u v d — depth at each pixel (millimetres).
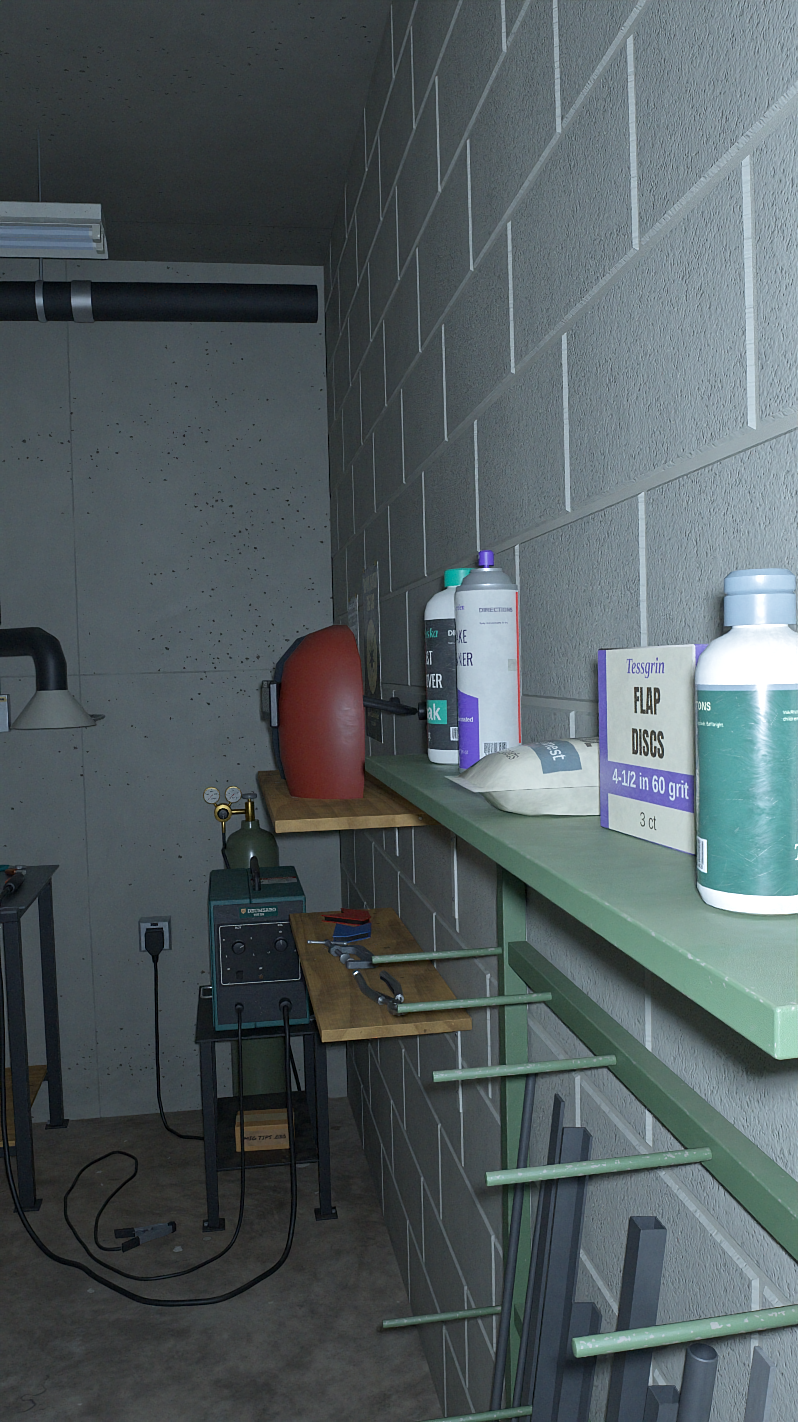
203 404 3456
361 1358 2235
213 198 2959
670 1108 844
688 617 852
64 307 3092
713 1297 841
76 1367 2218
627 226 943
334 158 2743
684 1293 897
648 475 927
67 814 3445
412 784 1000
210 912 2763
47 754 3426
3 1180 3071
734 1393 807
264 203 3003
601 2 979
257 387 3482
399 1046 2439
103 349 3396
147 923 3440
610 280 1000
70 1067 3483
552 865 586
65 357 3378
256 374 3479
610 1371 1086
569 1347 1100
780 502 705
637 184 927
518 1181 747
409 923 2243
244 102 2449
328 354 3428
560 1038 1226
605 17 971
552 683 1213
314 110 2496
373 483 2539
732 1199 805
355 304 2748
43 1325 2368
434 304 1776
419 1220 2246
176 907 3517
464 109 1520
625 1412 934
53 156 2675
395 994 1769
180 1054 3541
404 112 1981
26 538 3384
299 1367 2210
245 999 2782
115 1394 2131
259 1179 3056
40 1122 3475
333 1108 3545
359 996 1801
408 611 2126
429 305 1817
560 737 1191
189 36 2176
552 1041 1271
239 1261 2625
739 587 459
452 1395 1945
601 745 707
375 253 2388
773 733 444
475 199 1478
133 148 2651
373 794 1902
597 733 1072
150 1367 2217
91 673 3437
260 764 3541
